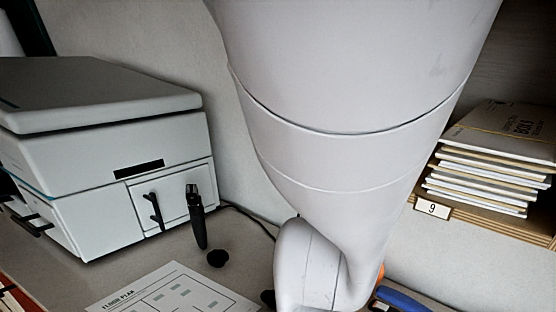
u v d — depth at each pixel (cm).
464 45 9.1
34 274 71.0
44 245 78.7
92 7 95.2
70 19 104.1
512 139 32.0
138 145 71.0
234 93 80.4
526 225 30.9
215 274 75.7
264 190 92.0
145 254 79.2
